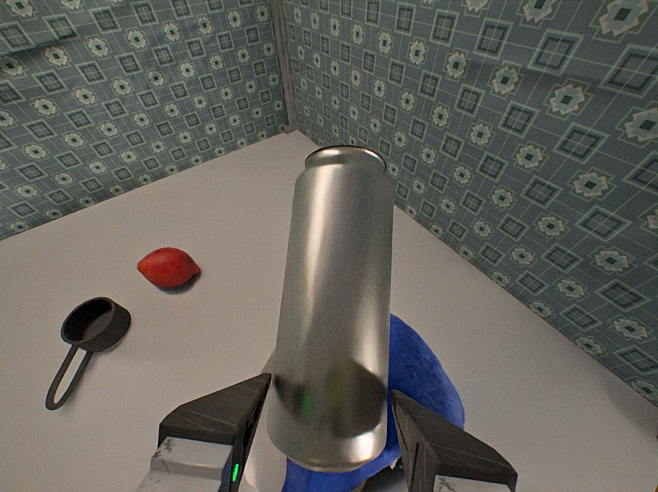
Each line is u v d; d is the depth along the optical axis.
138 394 0.363
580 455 0.301
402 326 0.273
